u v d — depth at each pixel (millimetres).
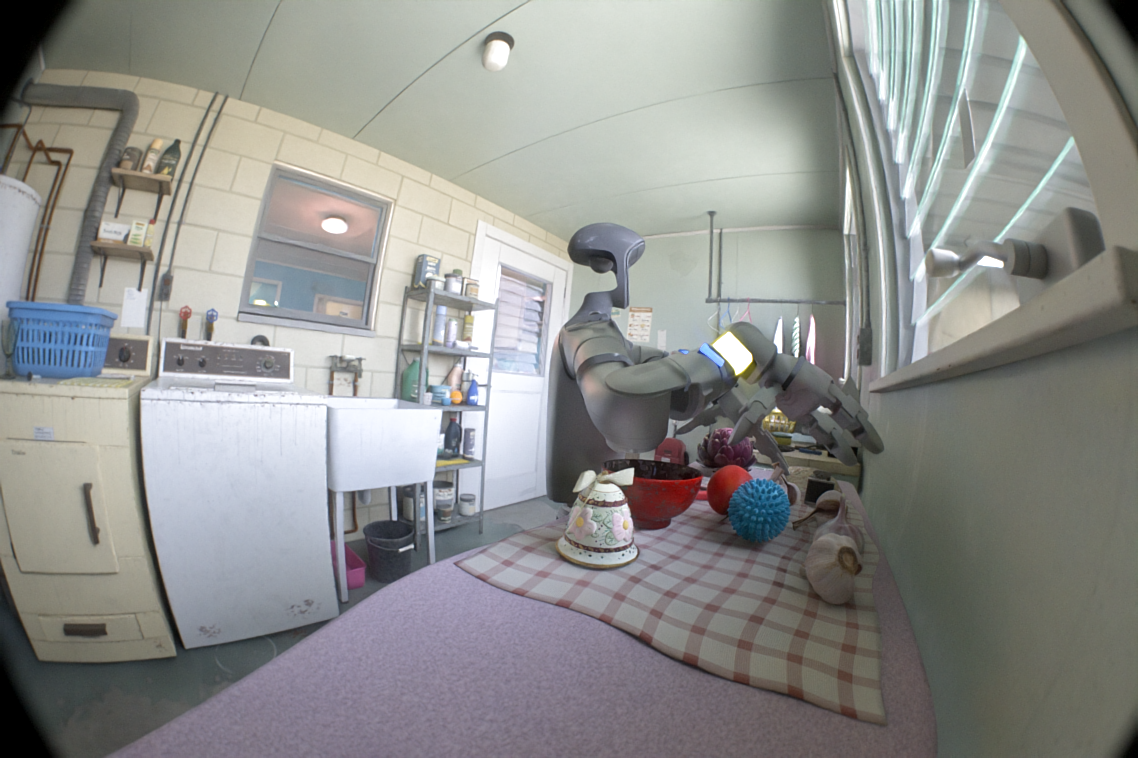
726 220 2538
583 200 2516
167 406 691
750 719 137
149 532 683
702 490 547
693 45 1033
